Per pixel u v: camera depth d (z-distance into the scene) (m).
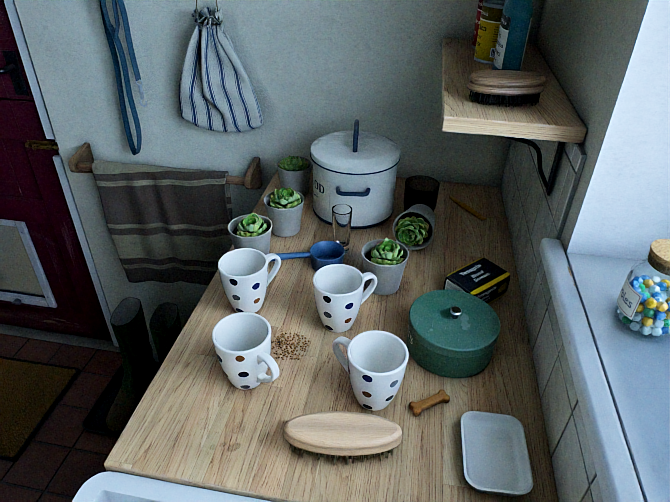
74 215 1.724
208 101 1.313
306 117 1.357
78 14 1.300
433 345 0.800
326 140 1.174
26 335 2.137
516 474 0.685
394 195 1.321
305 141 1.397
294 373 0.832
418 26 1.180
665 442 0.504
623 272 0.735
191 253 1.583
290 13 1.213
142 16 1.276
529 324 0.909
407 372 0.838
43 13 1.314
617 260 0.759
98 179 1.473
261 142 1.422
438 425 0.755
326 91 1.307
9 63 1.453
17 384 1.917
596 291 0.698
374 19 1.188
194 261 1.598
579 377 0.579
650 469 0.480
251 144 1.431
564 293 0.694
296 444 0.690
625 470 0.479
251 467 0.695
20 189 1.752
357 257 1.097
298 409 0.775
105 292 1.884
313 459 0.706
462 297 0.889
